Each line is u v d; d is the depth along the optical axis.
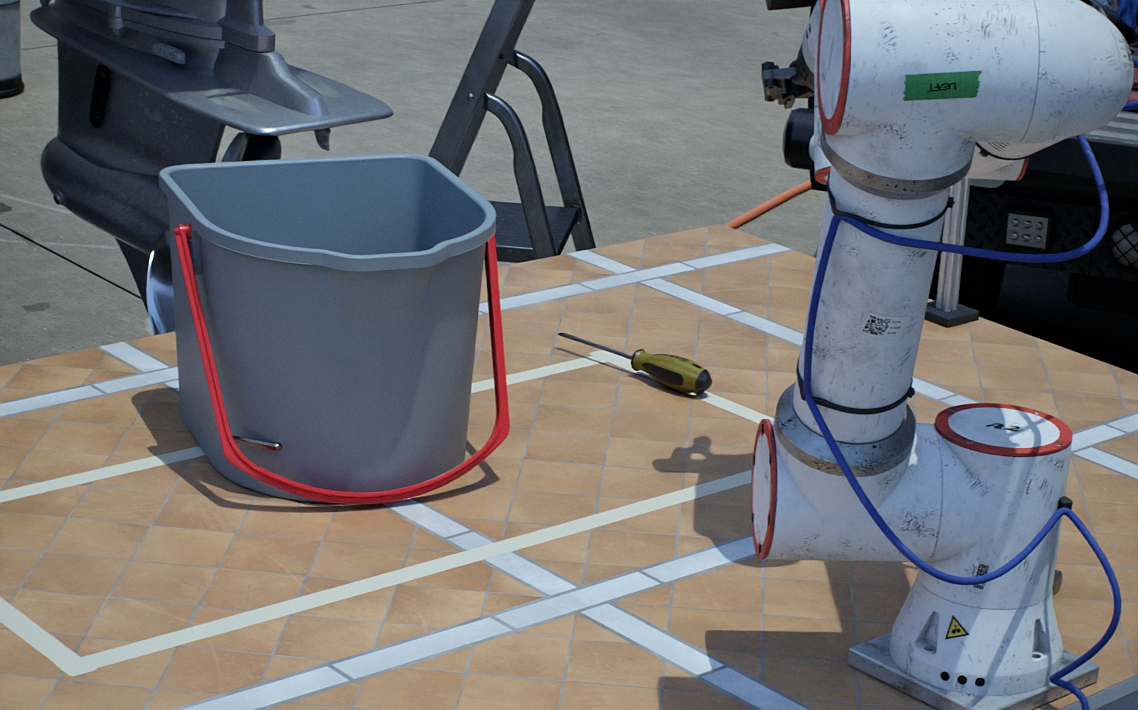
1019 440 2.011
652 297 3.074
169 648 2.082
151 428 2.564
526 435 2.603
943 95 1.731
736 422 2.672
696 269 3.196
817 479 1.970
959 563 2.028
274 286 2.322
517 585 2.244
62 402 2.621
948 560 2.035
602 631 2.161
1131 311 4.580
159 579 2.212
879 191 1.791
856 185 1.803
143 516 2.345
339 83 3.365
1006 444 2.001
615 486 2.481
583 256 3.224
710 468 2.540
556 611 2.196
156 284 3.326
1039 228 4.411
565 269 3.166
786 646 2.150
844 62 1.721
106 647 2.076
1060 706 2.060
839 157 1.795
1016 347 2.964
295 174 2.596
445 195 2.570
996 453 1.987
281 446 2.382
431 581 2.242
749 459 2.570
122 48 3.450
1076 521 2.011
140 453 2.496
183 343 2.536
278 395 2.363
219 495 2.405
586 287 3.099
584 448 2.576
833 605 2.236
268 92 3.256
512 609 2.195
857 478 1.963
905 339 1.898
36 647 2.066
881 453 1.959
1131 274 4.427
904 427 1.977
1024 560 2.019
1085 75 1.739
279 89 3.240
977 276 5.423
